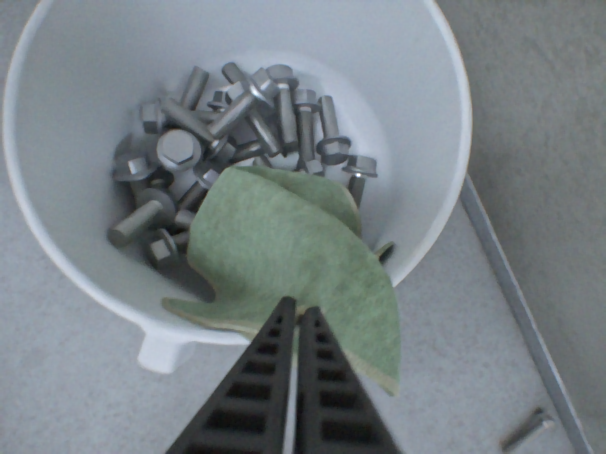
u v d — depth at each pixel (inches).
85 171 7.95
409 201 8.35
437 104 7.21
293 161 11.00
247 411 2.65
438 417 11.50
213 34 9.60
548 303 16.80
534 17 11.93
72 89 7.37
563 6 10.87
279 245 6.26
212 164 9.68
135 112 9.77
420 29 6.96
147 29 8.34
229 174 8.00
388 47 8.16
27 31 6.09
